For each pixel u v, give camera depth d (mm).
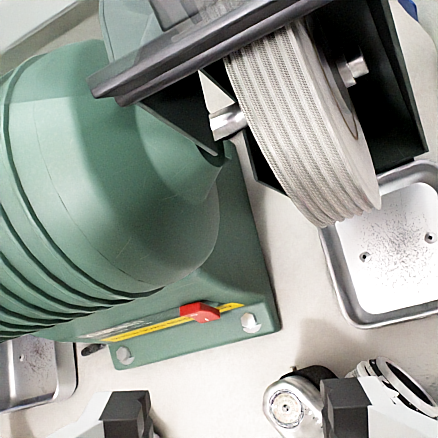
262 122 149
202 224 227
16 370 461
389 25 135
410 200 323
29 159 178
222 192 336
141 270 197
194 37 105
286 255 361
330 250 328
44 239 182
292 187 162
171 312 321
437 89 334
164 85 127
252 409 349
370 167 205
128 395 125
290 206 367
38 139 176
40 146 176
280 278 359
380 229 328
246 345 361
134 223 185
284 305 353
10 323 232
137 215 187
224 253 304
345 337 328
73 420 422
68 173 174
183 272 216
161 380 389
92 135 179
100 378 417
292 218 364
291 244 360
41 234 182
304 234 357
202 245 227
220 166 218
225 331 353
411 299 310
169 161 199
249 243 349
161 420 381
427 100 335
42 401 410
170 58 109
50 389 436
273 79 144
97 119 183
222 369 366
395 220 325
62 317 228
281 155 153
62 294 208
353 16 252
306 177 158
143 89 127
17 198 179
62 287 199
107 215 178
